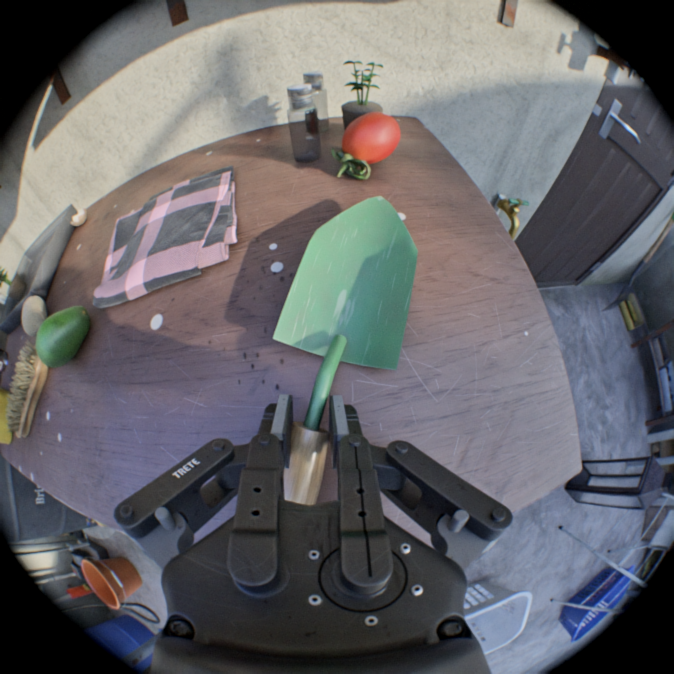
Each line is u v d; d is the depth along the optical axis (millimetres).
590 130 237
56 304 208
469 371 167
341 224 188
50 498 263
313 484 119
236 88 233
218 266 205
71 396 161
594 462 643
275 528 52
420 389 164
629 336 983
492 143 366
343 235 187
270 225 219
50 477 120
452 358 171
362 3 114
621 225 566
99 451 143
